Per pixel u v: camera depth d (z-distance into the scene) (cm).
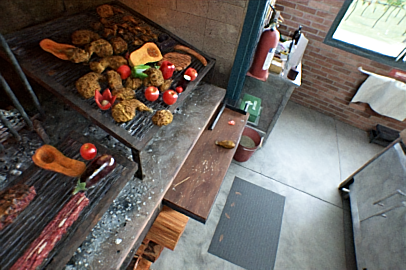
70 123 118.1
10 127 73.9
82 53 92.3
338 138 257.3
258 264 146.4
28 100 117.2
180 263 142.8
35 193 70.3
